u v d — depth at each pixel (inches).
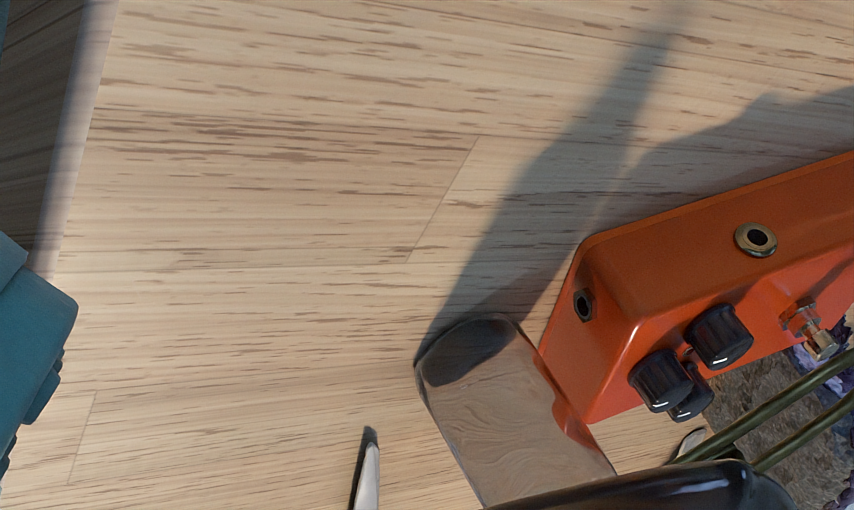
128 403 10.48
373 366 12.13
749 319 12.78
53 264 8.36
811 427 2.51
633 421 17.91
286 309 10.35
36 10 7.39
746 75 10.58
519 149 9.88
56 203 7.87
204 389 10.90
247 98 7.80
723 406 17.80
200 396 10.98
